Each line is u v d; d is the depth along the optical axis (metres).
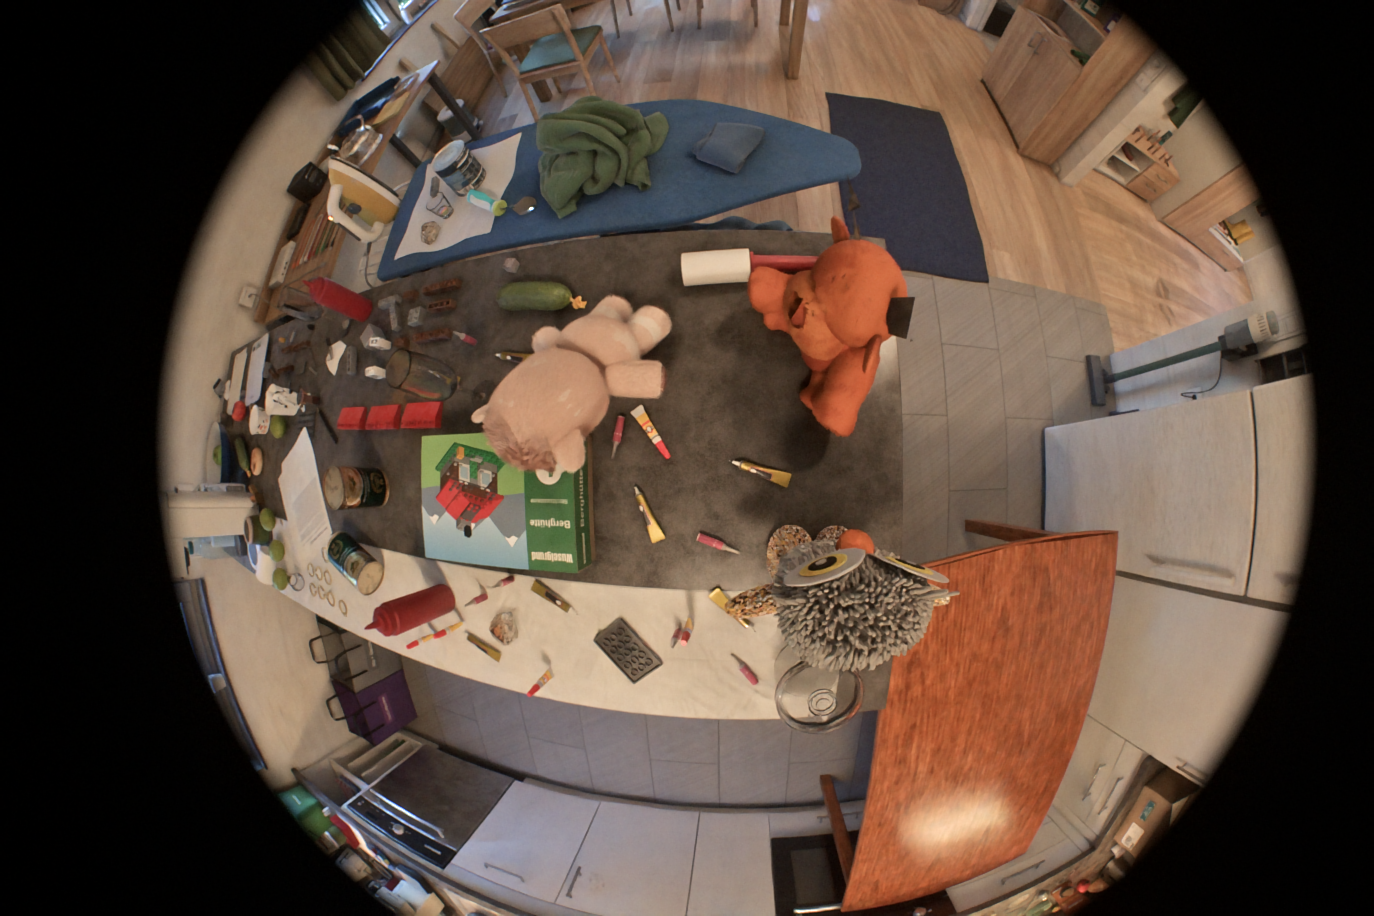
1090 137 1.174
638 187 0.647
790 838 1.077
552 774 1.380
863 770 1.371
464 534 0.501
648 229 0.654
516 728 1.402
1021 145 1.524
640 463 0.588
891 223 1.550
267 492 0.595
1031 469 1.466
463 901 0.480
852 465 0.583
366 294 0.625
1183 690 0.504
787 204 1.567
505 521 0.502
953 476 1.470
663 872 0.881
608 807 1.231
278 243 0.760
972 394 1.494
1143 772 0.487
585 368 0.439
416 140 1.477
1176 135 0.971
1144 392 1.265
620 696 0.558
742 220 0.711
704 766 1.386
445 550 0.499
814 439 0.587
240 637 0.557
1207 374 0.842
